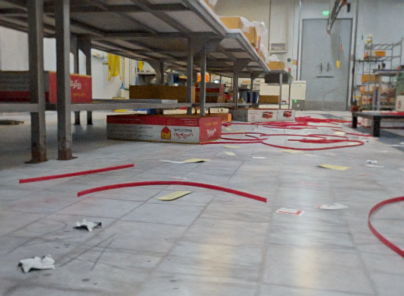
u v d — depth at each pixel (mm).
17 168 1402
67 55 1577
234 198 1030
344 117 7311
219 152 1950
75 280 548
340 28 13320
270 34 13733
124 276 563
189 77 3503
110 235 732
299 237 741
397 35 12946
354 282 559
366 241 727
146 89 4003
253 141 2402
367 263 626
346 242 719
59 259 618
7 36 5149
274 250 674
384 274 587
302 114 8690
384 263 628
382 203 981
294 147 2234
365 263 626
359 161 1739
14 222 796
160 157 1740
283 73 8314
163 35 3509
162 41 4126
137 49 4689
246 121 4939
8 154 1739
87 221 792
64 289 521
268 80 8642
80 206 924
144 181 1160
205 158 1737
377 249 688
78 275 564
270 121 4888
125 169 1425
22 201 958
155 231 759
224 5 13937
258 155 1869
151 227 782
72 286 530
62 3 1537
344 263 625
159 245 686
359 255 659
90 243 689
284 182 1249
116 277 560
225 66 6622
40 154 1536
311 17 13410
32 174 1298
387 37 13012
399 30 12919
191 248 675
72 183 1172
